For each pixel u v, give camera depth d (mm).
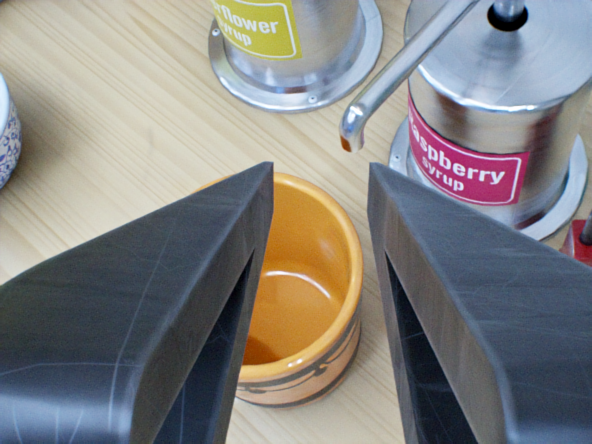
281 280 436
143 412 76
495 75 335
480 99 334
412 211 117
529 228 433
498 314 84
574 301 87
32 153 497
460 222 112
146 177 481
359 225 452
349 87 482
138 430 75
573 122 362
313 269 432
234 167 476
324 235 387
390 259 126
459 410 113
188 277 93
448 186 406
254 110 489
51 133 501
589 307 85
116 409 72
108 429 72
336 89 482
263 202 136
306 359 334
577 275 93
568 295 88
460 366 86
